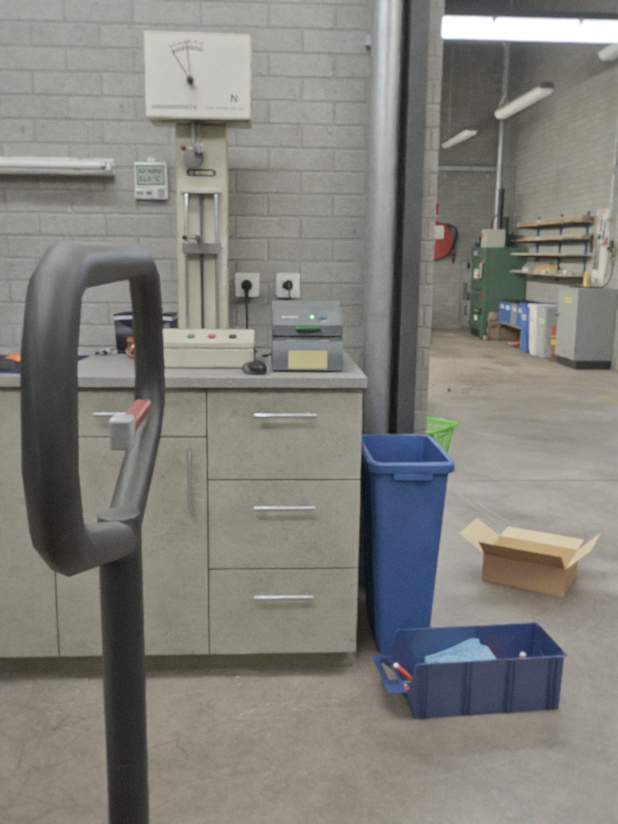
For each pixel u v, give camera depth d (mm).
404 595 2513
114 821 634
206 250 2447
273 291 2851
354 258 2844
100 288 2818
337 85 2732
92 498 2277
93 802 1865
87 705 2260
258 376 2228
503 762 2030
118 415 615
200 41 2288
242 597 2357
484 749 2083
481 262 12023
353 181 2794
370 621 2721
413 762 2026
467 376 8403
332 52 2711
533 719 2220
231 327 2867
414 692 2197
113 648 603
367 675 2439
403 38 2715
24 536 2287
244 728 2161
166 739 2108
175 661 2453
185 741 2100
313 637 2392
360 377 2234
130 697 613
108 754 625
